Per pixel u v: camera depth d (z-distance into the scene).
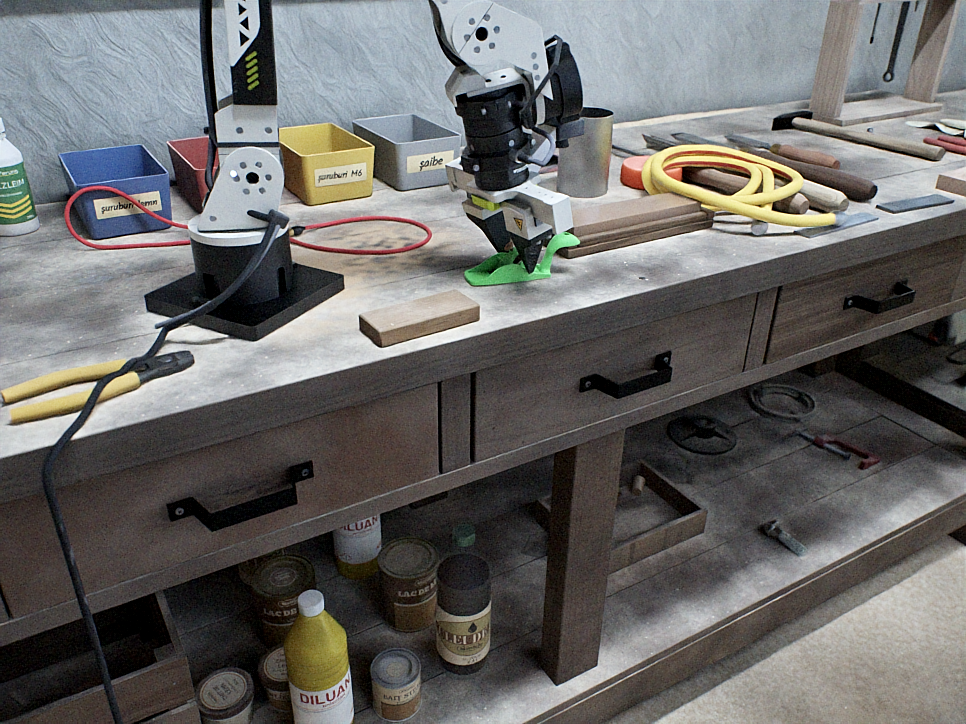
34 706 1.210
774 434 1.877
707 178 1.198
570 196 1.164
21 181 0.982
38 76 1.047
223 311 0.789
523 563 1.499
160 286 0.878
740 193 1.097
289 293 0.827
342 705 1.120
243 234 0.778
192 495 0.753
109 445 0.647
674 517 1.603
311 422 0.786
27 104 1.054
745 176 1.224
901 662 1.567
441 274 0.917
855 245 1.049
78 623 1.267
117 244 0.982
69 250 0.964
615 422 1.022
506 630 1.360
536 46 0.759
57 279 0.890
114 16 1.062
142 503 0.731
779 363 1.151
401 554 1.349
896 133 1.528
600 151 1.133
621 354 0.971
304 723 1.119
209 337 0.778
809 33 1.713
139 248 0.972
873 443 1.852
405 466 0.872
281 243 0.804
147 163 1.096
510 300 0.860
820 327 1.161
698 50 1.580
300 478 0.804
